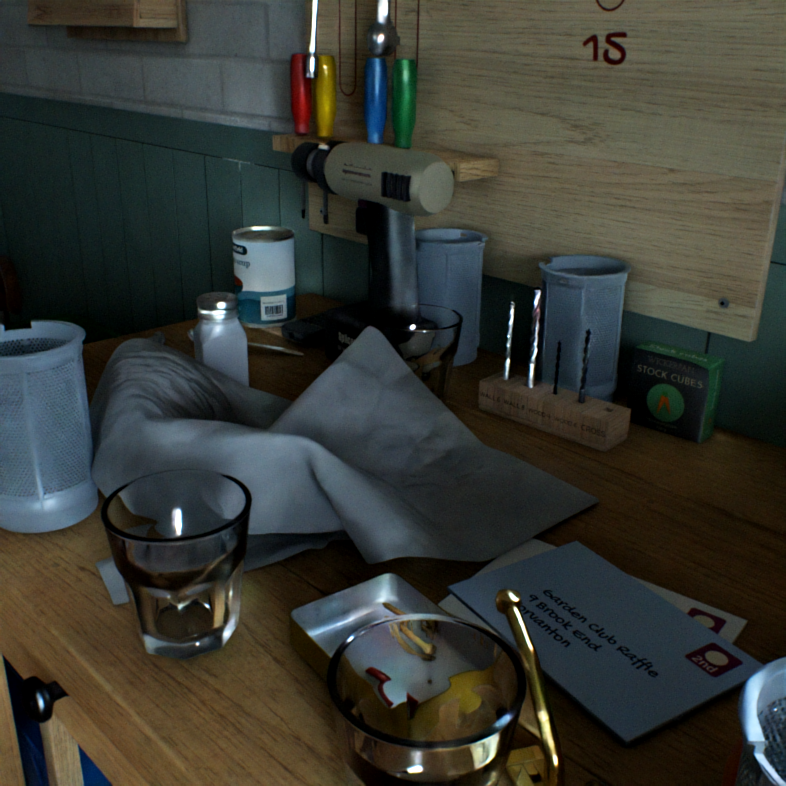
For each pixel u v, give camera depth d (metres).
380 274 0.913
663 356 0.808
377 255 0.909
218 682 0.506
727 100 0.754
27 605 0.573
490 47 0.917
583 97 0.853
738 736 0.472
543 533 0.660
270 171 1.257
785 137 0.728
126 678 0.508
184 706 0.487
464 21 0.932
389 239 0.893
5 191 1.969
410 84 0.963
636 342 0.892
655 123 0.806
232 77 1.269
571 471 0.754
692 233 0.807
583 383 0.812
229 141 1.309
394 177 0.843
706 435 0.814
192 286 1.489
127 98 1.494
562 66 0.861
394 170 0.850
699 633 0.543
